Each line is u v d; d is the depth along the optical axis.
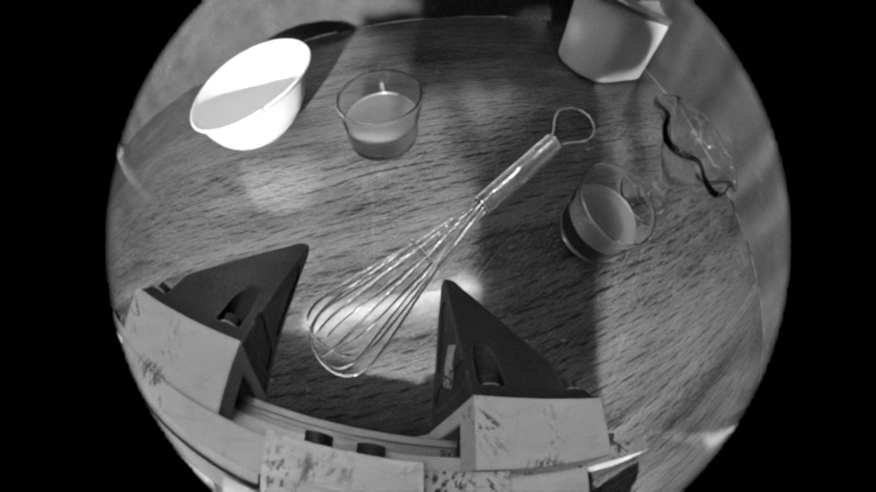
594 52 0.357
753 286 0.296
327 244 0.277
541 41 0.443
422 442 0.071
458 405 0.078
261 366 0.078
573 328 0.264
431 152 0.325
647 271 0.291
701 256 0.305
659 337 0.263
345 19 0.402
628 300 0.277
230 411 0.052
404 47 0.403
